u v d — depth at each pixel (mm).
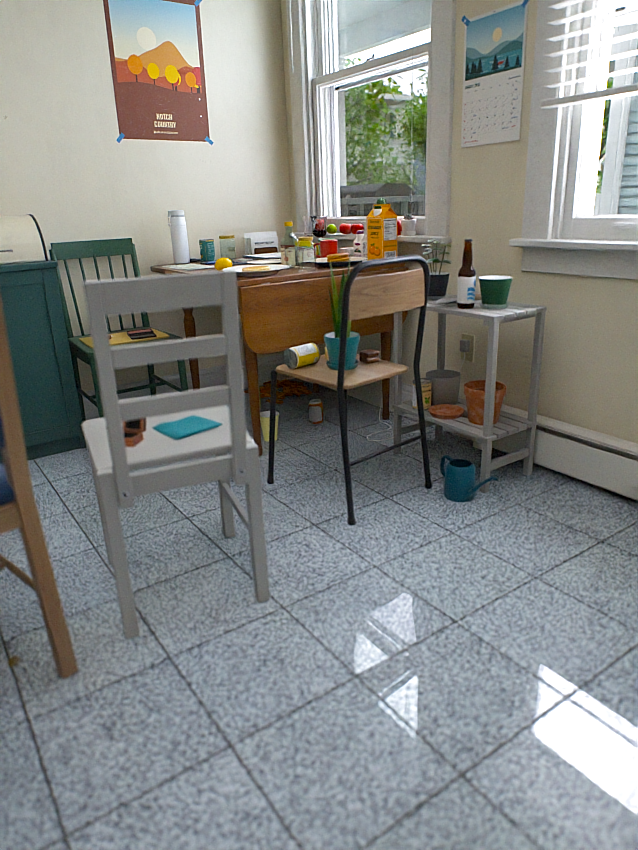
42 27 2606
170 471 1460
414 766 1166
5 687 1402
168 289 1270
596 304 2104
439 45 2375
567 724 1243
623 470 2070
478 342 2572
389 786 1128
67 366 2645
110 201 2936
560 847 1011
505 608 1599
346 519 2078
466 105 2354
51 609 1375
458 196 2488
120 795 1132
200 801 1114
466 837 1033
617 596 1628
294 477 2412
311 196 3310
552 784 1119
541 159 2130
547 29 2010
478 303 2253
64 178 2800
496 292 2082
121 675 1424
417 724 1258
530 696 1316
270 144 3318
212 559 1876
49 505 2265
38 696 1372
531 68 2107
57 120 2725
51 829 1075
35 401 2616
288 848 1027
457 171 2464
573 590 1660
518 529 1972
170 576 1798
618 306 2042
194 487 2362
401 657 1444
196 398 1385
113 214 2959
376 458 2557
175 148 3043
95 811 1104
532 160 2159
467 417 2349
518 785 1120
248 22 3085
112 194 2933
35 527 1327
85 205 2879
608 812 1064
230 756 1203
